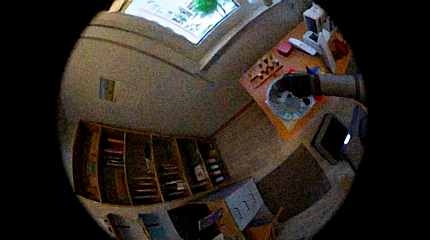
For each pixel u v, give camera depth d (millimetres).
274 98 510
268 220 745
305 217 371
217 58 699
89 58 181
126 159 792
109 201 315
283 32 562
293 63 446
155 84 675
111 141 634
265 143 1169
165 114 974
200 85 863
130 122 834
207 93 971
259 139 1237
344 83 53
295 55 429
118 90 530
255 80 626
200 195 1151
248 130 1374
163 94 781
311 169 653
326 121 526
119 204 321
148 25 322
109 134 676
